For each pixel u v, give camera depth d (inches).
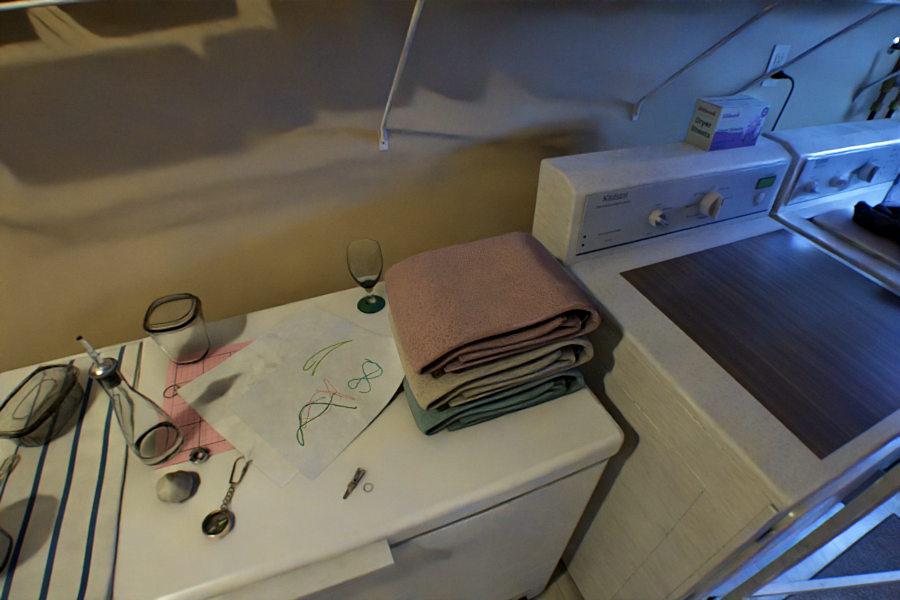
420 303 24.77
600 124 41.25
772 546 34.40
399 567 26.16
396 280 26.94
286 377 29.93
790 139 41.65
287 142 31.69
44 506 22.01
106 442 25.35
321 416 27.54
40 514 21.64
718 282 34.49
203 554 20.72
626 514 34.67
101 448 25.02
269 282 38.10
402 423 27.33
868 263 37.11
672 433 27.56
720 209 37.94
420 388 24.55
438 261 27.48
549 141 40.32
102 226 29.79
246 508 22.73
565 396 28.98
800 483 21.02
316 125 31.78
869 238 39.76
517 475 24.66
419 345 23.03
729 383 26.37
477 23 31.55
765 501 21.51
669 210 36.79
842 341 29.11
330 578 20.90
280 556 20.87
